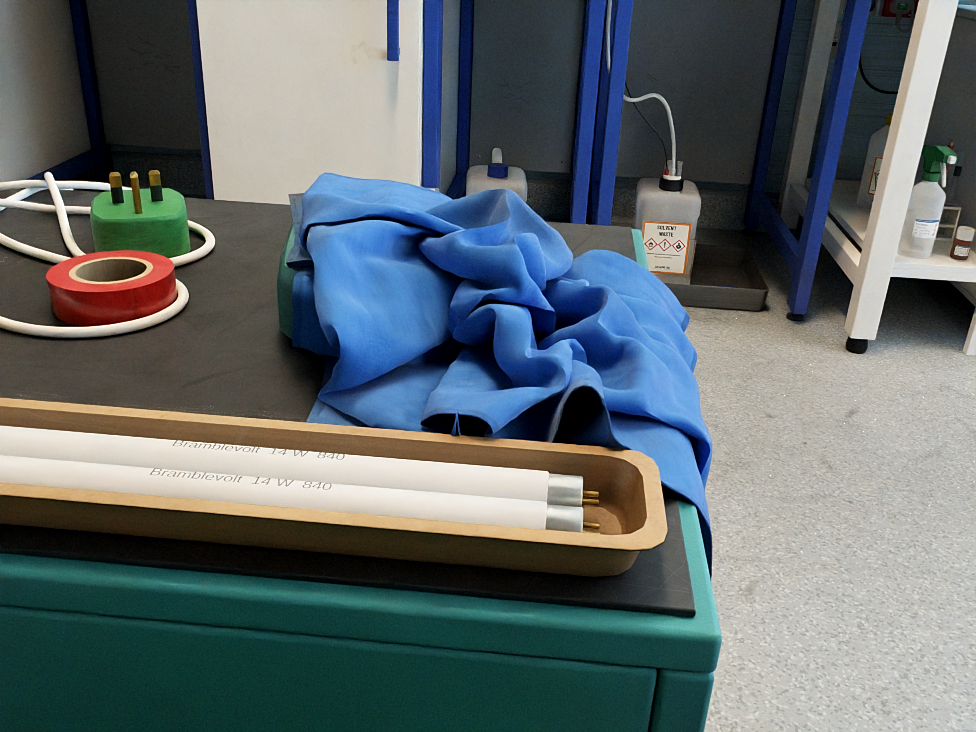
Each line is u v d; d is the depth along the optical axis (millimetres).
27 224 599
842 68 1754
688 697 292
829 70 2398
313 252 407
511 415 342
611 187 1891
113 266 493
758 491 1383
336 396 394
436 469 320
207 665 304
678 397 426
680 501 346
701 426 400
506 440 337
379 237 431
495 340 394
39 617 302
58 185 654
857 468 1454
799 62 2396
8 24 2170
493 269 408
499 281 413
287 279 436
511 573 299
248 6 1765
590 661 290
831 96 1807
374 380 410
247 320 474
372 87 1811
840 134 1806
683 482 354
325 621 291
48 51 2345
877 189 1740
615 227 647
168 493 305
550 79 2420
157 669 307
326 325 382
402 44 1770
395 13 1709
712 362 1788
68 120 2465
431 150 1889
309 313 412
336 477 319
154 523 301
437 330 420
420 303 420
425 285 425
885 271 1768
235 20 1779
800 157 2413
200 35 1797
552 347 403
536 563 295
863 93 2415
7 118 2194
